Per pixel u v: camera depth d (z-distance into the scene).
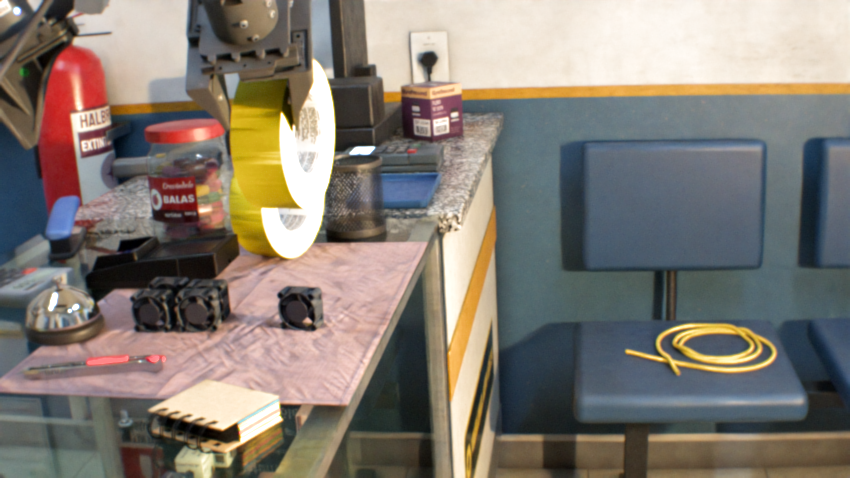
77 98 2.225
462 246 1.697
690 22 2.150
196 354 0.940
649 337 2.114
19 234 2.560
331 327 0.993
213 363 0.917
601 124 2.244
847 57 2.112
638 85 2.206
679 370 1.937
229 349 0.949
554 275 2.360
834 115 2.151
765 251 2.263
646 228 2.188
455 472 1.574
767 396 1.798
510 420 2.483
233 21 0.776
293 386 0.858
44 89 0.886
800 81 2.144
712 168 2.128
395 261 1.196
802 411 1.787
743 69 2.159
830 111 2.150
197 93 0.818
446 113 1.962
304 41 0.825
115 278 1.137
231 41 0.799
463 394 1.690
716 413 1.813
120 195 1.651
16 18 0.841
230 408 0.770
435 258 1.406
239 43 0.801
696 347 2.042
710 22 2.142
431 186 1.562
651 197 2.168
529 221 2.333
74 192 2.274
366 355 0.917
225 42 0.804
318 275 1.160
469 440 1.773
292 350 0.939
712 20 2.140
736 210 2.145
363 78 1.940
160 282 1.033
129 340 0.985
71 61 2.212
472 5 2.217
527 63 2.234
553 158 2.283
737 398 1.806
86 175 2.272
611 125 2.241
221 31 0.792
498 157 2.303
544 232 2.335
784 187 2.215
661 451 2.442
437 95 1.938
